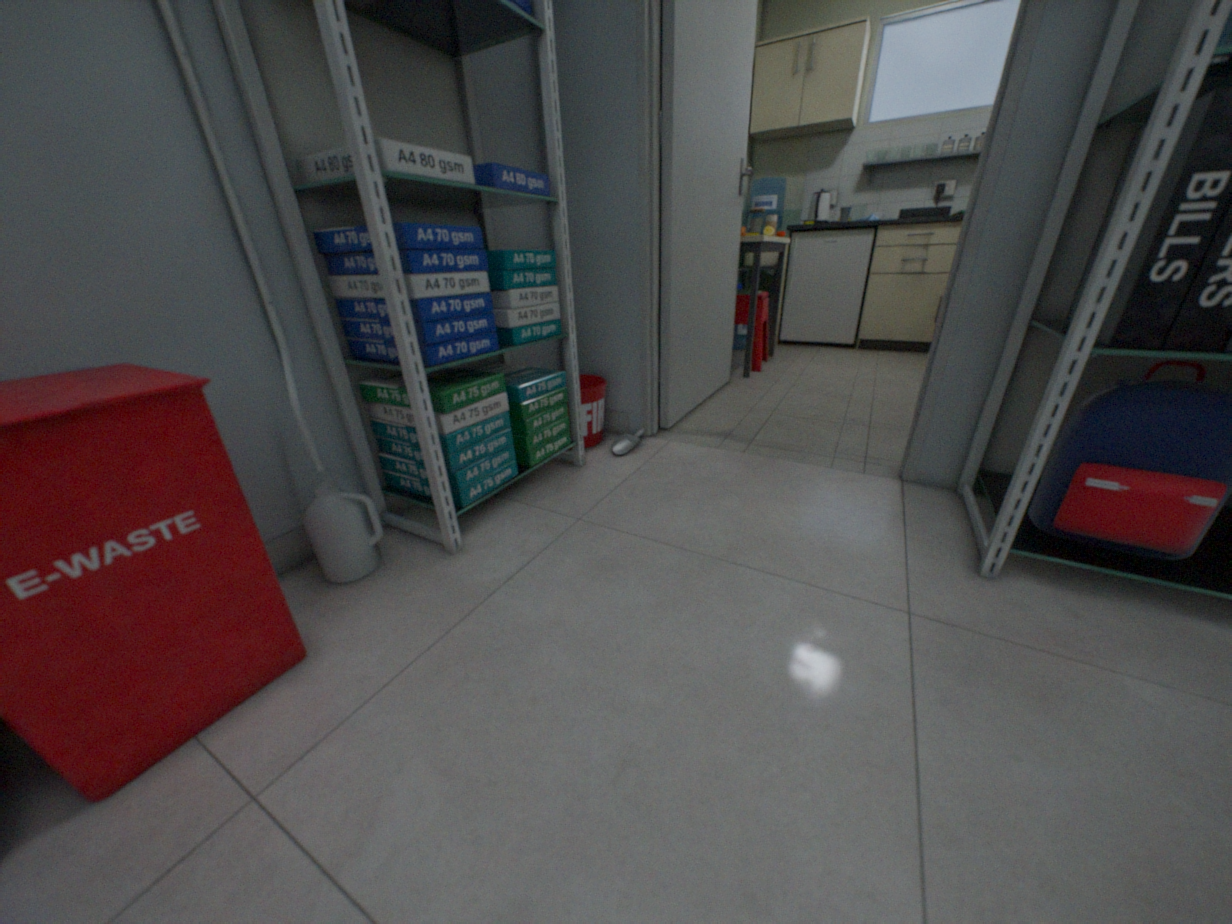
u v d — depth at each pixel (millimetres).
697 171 1653
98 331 740
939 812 569
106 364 754
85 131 692
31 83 642
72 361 721
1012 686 730
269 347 954
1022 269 1085
